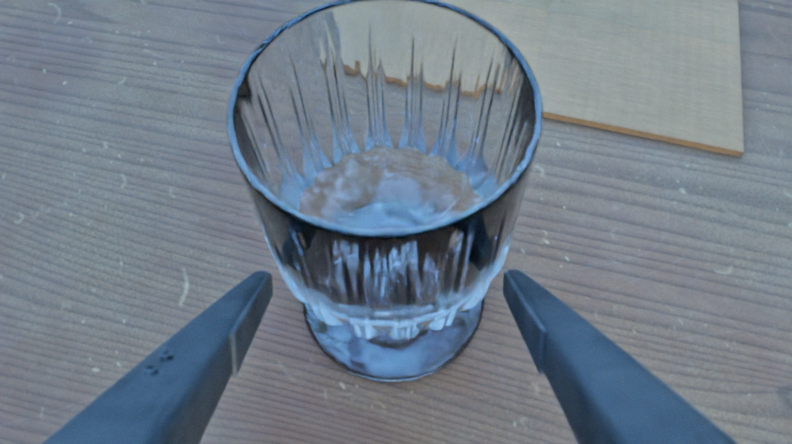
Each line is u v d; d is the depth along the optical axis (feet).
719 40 1.034
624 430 0.312
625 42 1.033
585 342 0.420
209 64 1.039
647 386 0.356
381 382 0.756
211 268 0.840
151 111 0.987
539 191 0.897
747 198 0.885
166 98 1.001
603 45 1.030
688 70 0.999
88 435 0.304
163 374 0.372
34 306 0.814
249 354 0.776
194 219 0.881
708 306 0.800
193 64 1.040
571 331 0.439
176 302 0.815
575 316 0.468
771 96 0.986
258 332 0.791
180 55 1.052
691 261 0.834
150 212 0.888
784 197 0.885
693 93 0.973
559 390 0.410
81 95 1.008
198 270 0.839
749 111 0.970
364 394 0.748
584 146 0.938
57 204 0.898
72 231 0.874
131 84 1.019
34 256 0.853
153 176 0.921
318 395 0.749
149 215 0.885
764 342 0.773
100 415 0.324
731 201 0.883
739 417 0.726
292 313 0.804
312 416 0.736
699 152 0.929
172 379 0.366
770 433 0.715
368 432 0.725
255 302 0.517
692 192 0.892
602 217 0.872
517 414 0.733
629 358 0.395
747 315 0.792
